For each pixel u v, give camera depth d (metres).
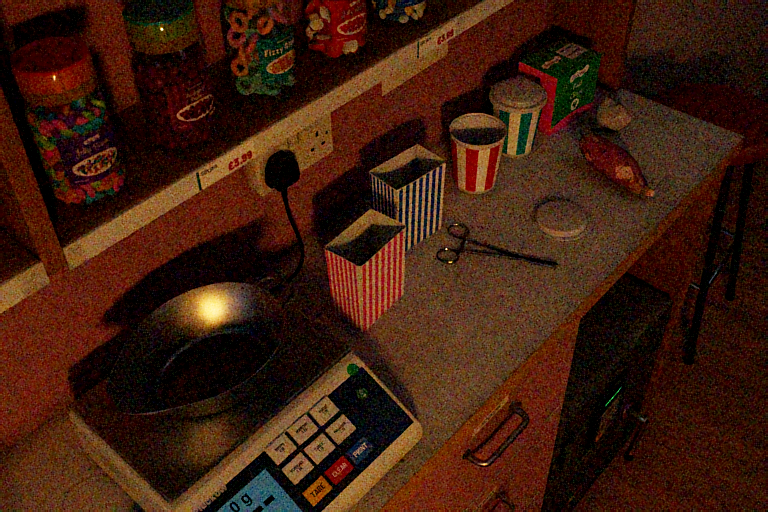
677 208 1.406
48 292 1.010
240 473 0.948
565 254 1.318
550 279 1.277
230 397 0.950
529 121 1.450
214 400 0.932
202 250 1.186
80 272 1.034
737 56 2.772
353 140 1.342
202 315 1.060
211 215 1.168
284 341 1.066
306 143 1.208
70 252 0.804
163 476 0.923
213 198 1.156
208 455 0.942
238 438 0.958
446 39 1.128
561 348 1.305
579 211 1.379
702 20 2.361
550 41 1.700
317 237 1.361
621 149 1.427
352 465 0.990
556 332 1.207
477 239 1.348
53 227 0.777
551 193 1.431
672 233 1.745
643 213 1.387
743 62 2.857
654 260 1.816
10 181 0.722
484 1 1.158
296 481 0.959
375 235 1.226
